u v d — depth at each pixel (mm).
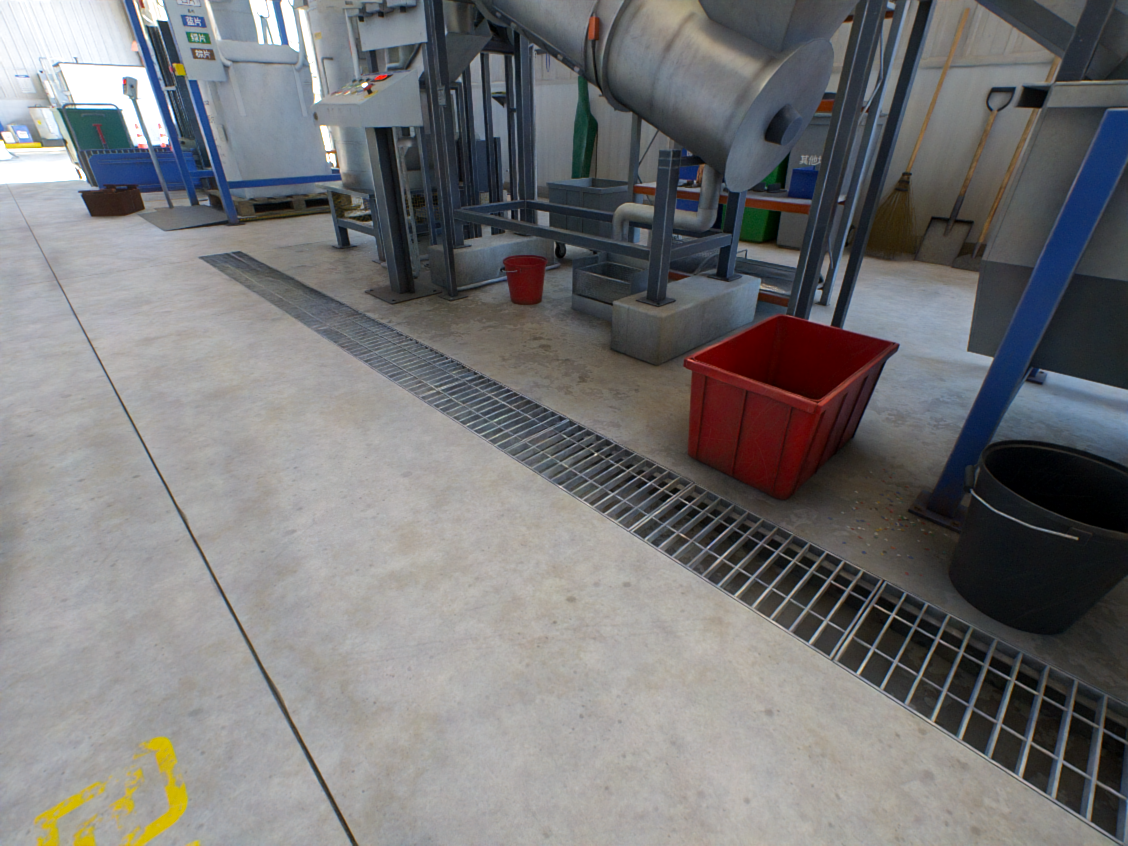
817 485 1475
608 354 2271
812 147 3661
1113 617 1090
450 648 1022
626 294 2714
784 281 2652
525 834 759
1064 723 907
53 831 759
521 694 941
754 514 1368
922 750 861
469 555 1236
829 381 1711
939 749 862
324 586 1154
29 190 6893
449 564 1212
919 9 1637
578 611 1099
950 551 1254
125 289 3074
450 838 754
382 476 1504
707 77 1778
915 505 1382
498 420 1790
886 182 3905
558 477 1510
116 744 864
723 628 1064
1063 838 757
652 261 2109
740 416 1387
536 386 2003
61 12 14733
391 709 917
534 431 1753
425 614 1091
